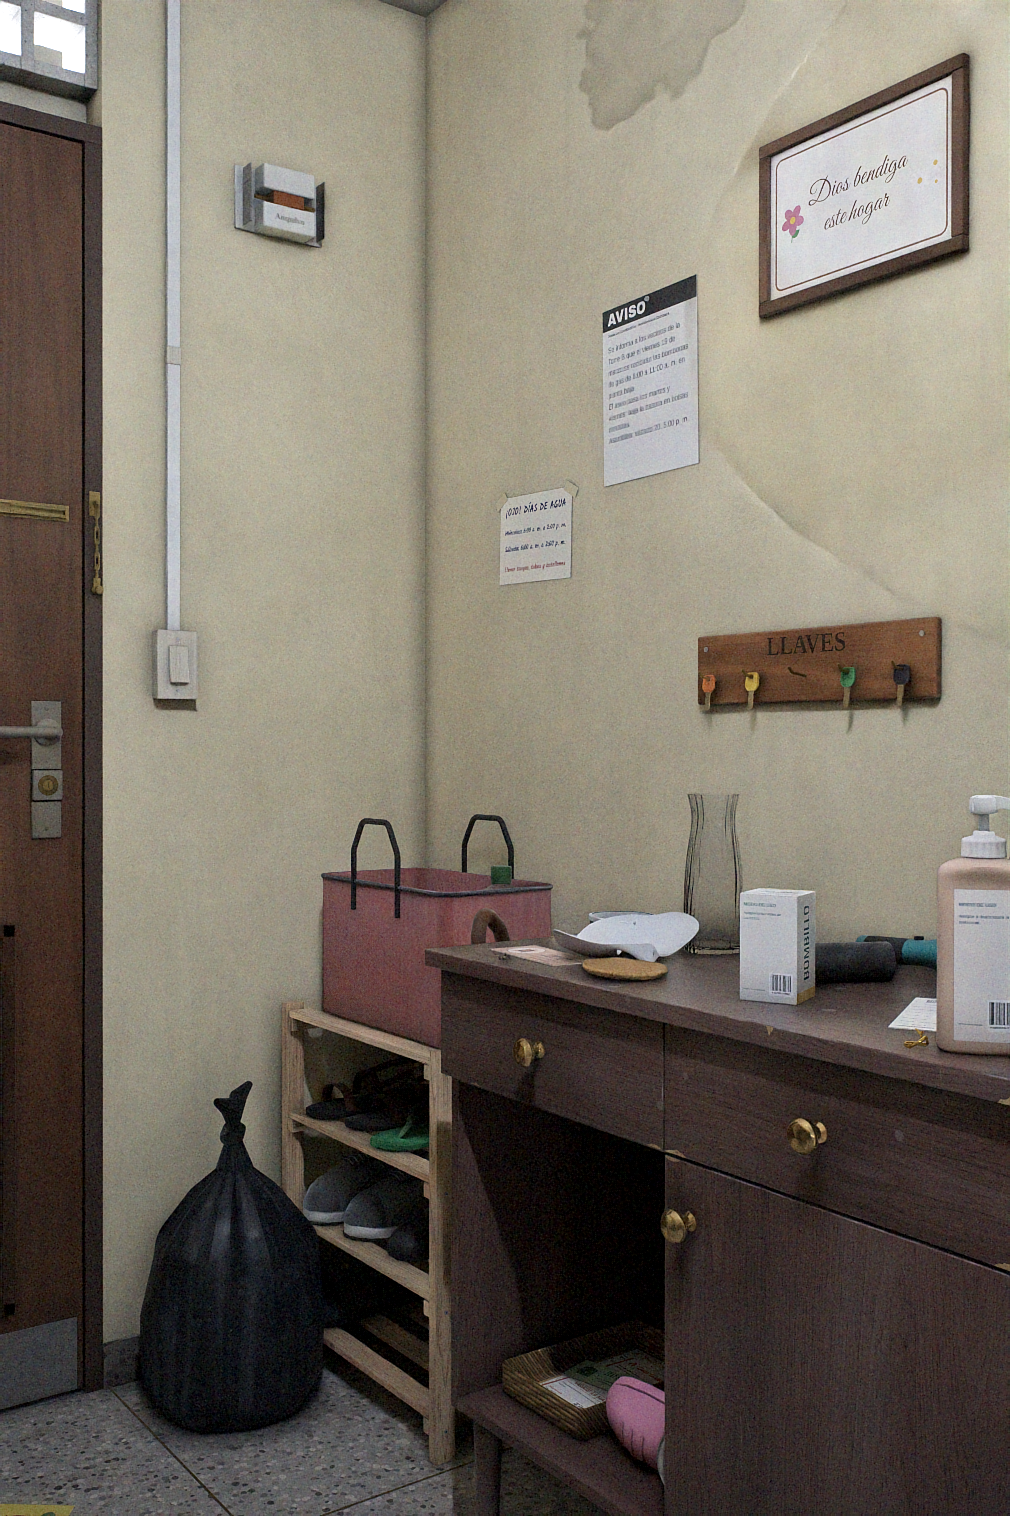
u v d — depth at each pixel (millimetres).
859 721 1835
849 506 1848
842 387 1857
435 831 2659
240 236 2461
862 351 1830
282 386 2510
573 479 2318
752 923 1467
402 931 2238
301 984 2539
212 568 2434
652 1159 2030
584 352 2294
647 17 2168
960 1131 1185
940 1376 1202
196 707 2418
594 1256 1968
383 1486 2024
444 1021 1825
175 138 2379
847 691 1812
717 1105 1420
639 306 2181
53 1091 2278
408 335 2663
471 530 2560
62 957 2286
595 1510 1961
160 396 2377
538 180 2394
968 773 1700
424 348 2684
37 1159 2264
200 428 2420
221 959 2448
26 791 2250
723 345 2036
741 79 2005
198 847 2422
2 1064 2225
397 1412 2248
